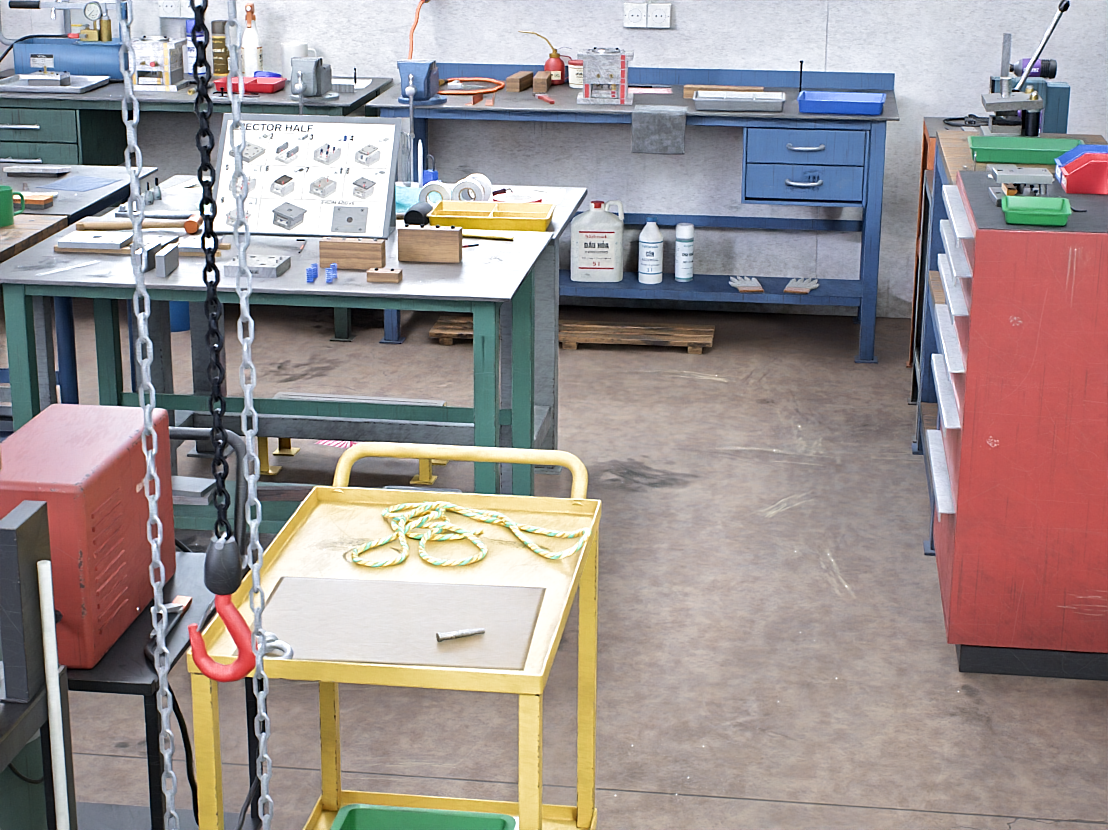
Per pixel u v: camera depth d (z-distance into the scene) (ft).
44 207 16.999
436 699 14.050
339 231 15.840
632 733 13.556
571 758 13.194
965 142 18.065
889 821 12.403
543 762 13.136
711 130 24.268
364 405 16.619
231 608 7.345
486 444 14.588
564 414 20.643
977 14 23.462
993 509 14.124
